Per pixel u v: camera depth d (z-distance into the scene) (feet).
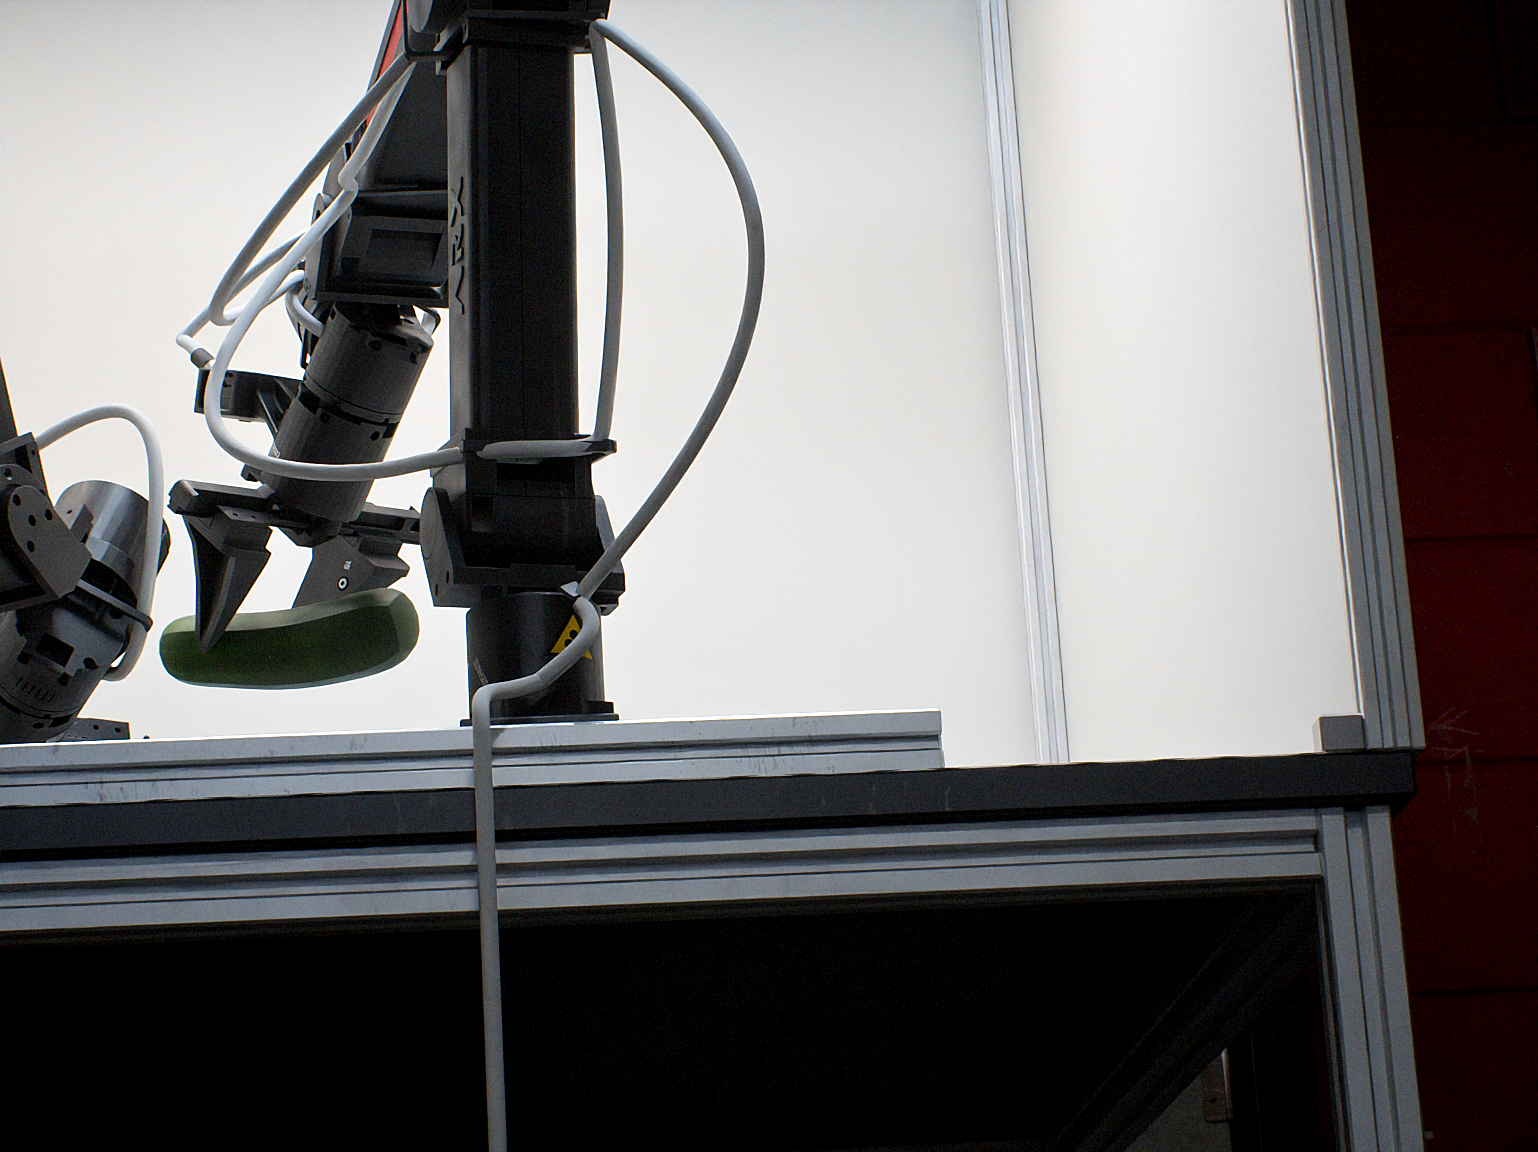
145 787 5.710
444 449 6.010
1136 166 7.908
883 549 9.214
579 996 6.878
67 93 9.400
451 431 6.125
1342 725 5.823
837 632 9.149
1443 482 11.817
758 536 9.202
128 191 9.340
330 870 5.688
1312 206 6.056
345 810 5.681
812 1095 8.008
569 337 6.080
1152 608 7.909
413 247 6.882
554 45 6.144
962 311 9.398
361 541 7.202
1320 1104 11.252
